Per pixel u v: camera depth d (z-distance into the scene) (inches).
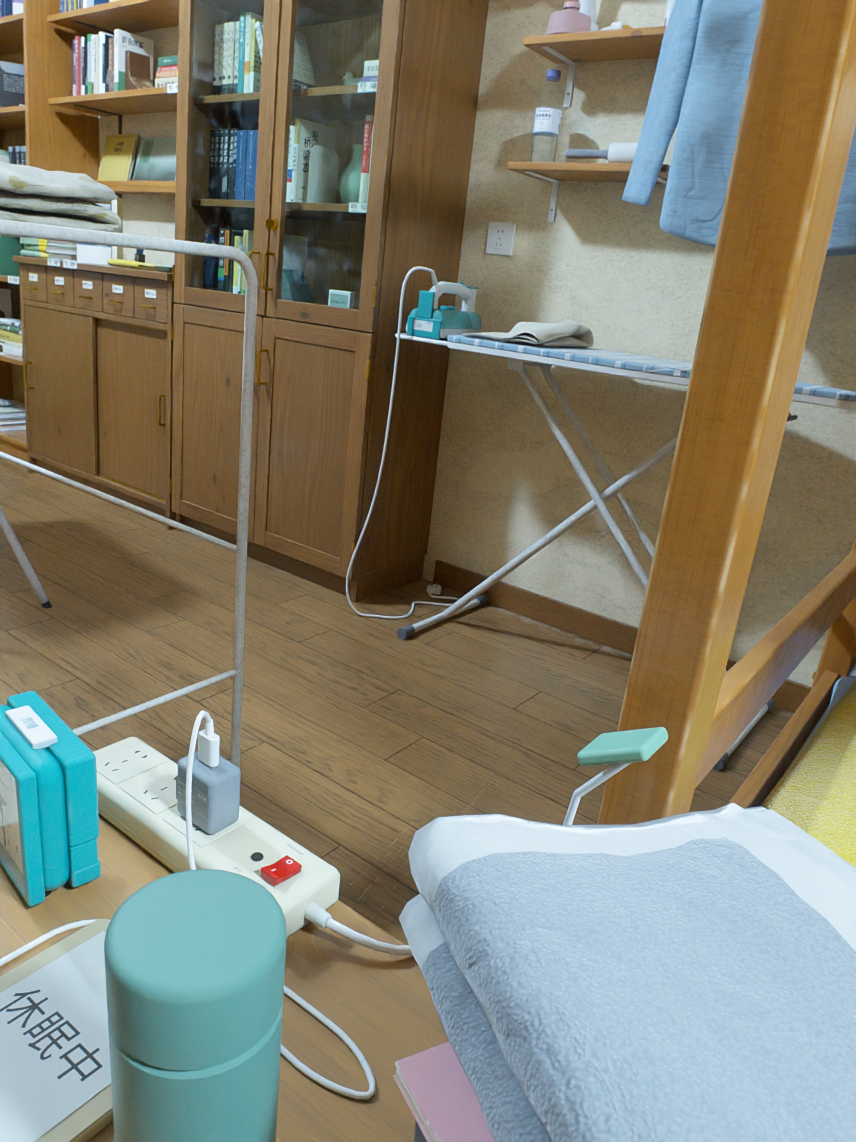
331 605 93.47
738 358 22.00
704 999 10.29
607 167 73.62
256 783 59.78
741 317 21.73
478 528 98.55
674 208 66.42
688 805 28.09
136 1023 11.05
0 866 21.86
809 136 19.86
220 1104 11.62
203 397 102.97
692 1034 9.65
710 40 62.70
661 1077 8.91
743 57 62.71
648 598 25.05
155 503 113.59
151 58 113.94
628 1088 8.78
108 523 112.90
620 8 76.26
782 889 12.58
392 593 99.07
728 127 63.97
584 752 22.59
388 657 82.19
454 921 11.72
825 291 70.88
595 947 10.71
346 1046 17.85
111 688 70.46
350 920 21.47
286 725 67.87
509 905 11.44
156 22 111.25
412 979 19.83
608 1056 9.13
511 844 12.83
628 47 73.01
